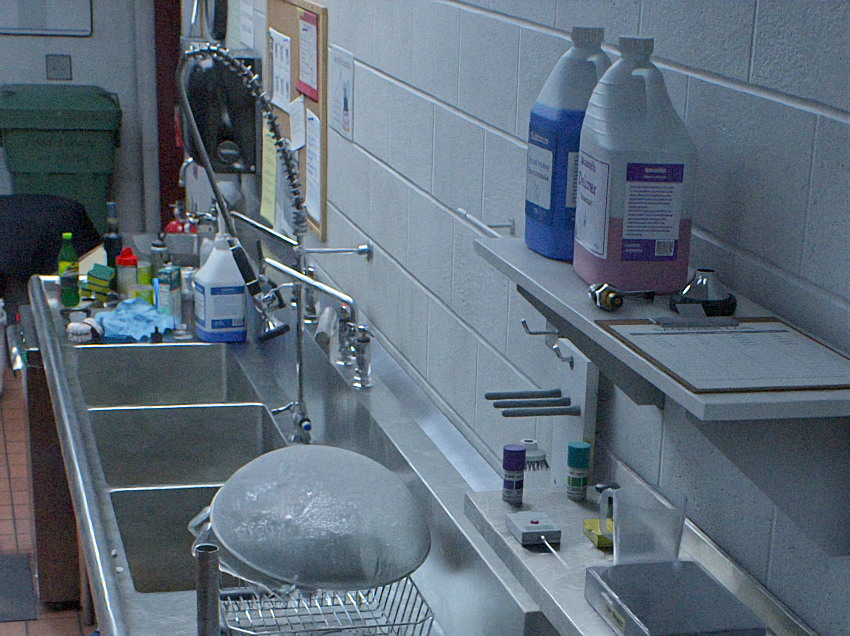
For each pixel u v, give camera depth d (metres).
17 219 8.580
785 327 2.119
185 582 4.220
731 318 2.122
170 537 4.168
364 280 4.487
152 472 4.794
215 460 4.834
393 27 4.012
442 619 3.403
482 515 2.624
